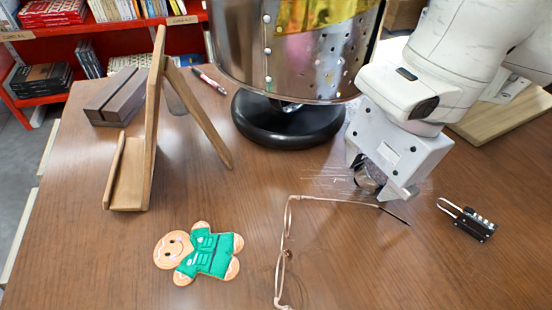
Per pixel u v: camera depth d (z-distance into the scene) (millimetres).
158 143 455
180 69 618
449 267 324
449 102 260
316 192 394
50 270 312
